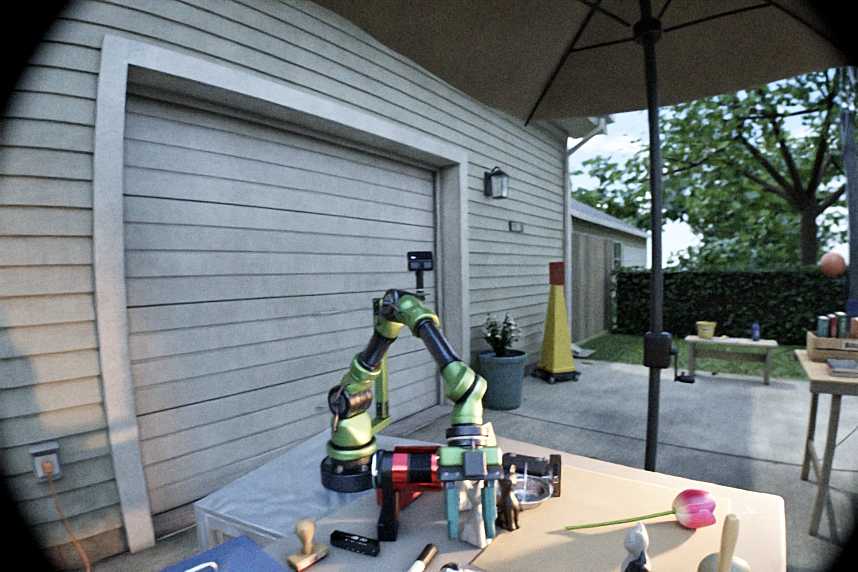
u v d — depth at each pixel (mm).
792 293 5792
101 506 1531
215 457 2164
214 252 2162
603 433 2977
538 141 4782
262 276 2388
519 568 613
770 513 690
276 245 2448
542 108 2478
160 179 1923
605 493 825
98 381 1558
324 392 2751
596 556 630
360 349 2987
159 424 1938
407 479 677
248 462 2319
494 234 4019
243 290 2292
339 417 1036
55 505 1388
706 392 3828
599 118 5141
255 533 854
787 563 1415
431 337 779
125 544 1611
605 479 883
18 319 1319
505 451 1050
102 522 1532
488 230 3935
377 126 2720
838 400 1507
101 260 1534
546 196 4964
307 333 2632
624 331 7437
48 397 1404
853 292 3397
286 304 2510
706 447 2621
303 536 616
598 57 1955
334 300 2795
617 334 7460
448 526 600
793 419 2958
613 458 2562
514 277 4371
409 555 653
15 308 1314
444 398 3718
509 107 2282
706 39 1678
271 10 2102
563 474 916
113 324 1575
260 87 2056
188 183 2033
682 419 3166
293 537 696
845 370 1518
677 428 2989
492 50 1763
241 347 2293
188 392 2056
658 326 1388
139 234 1859
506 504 713
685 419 3161
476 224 3749
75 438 1479
